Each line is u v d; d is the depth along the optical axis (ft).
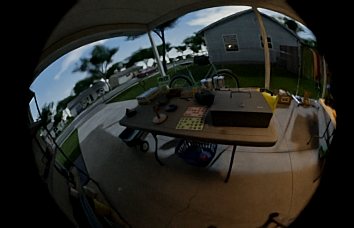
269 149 2.737
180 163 3.686
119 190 2.850
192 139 1.562
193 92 2.759
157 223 1.676
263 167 2.321
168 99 3.050
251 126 1.250
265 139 0.999
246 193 1.896
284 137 2.701
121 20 3.484
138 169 3.786
